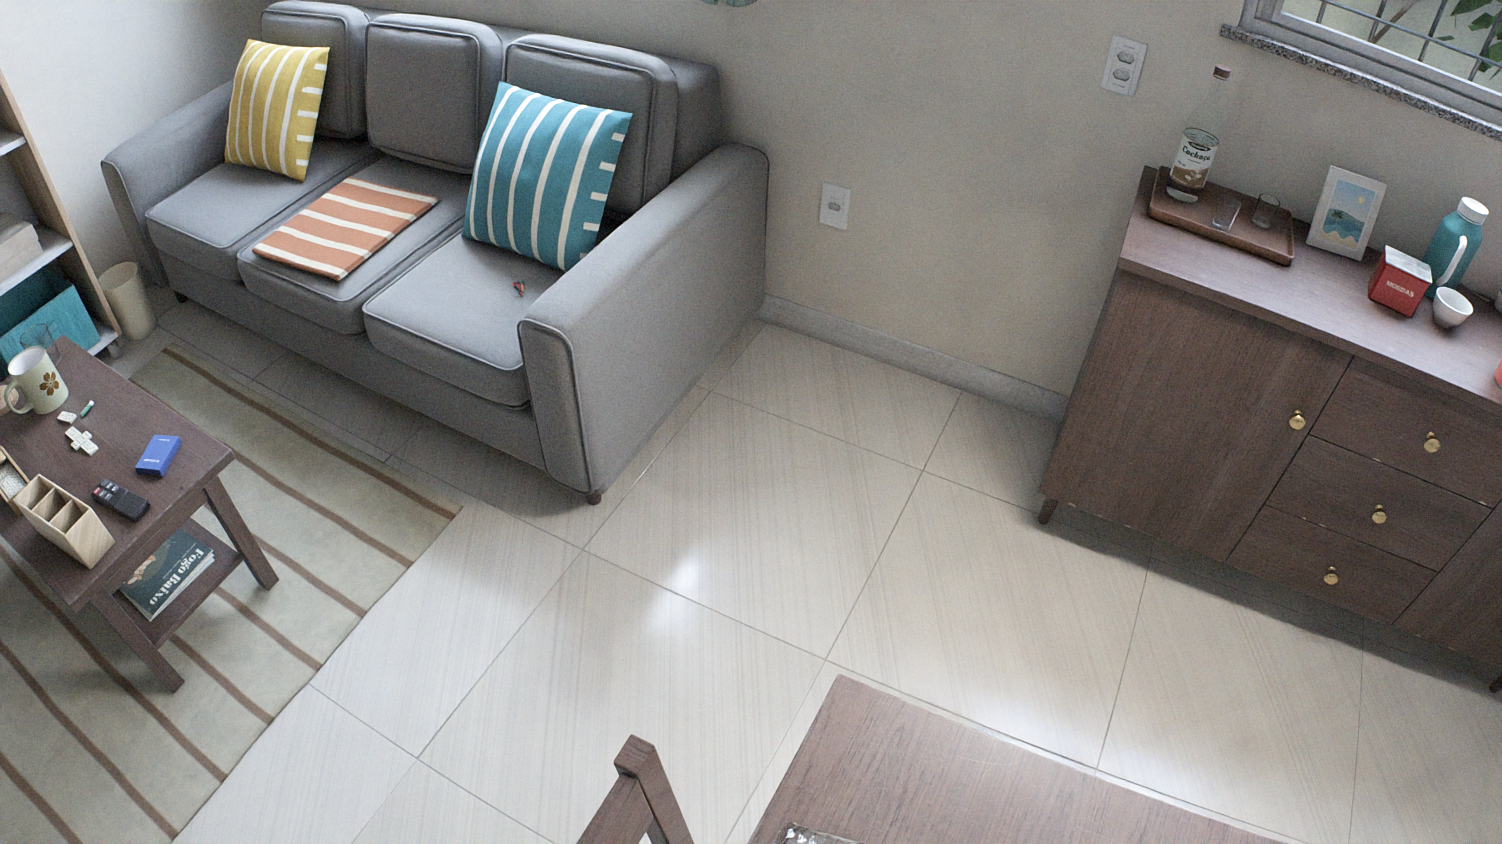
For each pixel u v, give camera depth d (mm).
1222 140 1644
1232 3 1459
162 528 1476
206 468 1501
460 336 1831
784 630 1832
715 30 2028
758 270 2313
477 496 2050
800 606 1877
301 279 1978
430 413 2074
